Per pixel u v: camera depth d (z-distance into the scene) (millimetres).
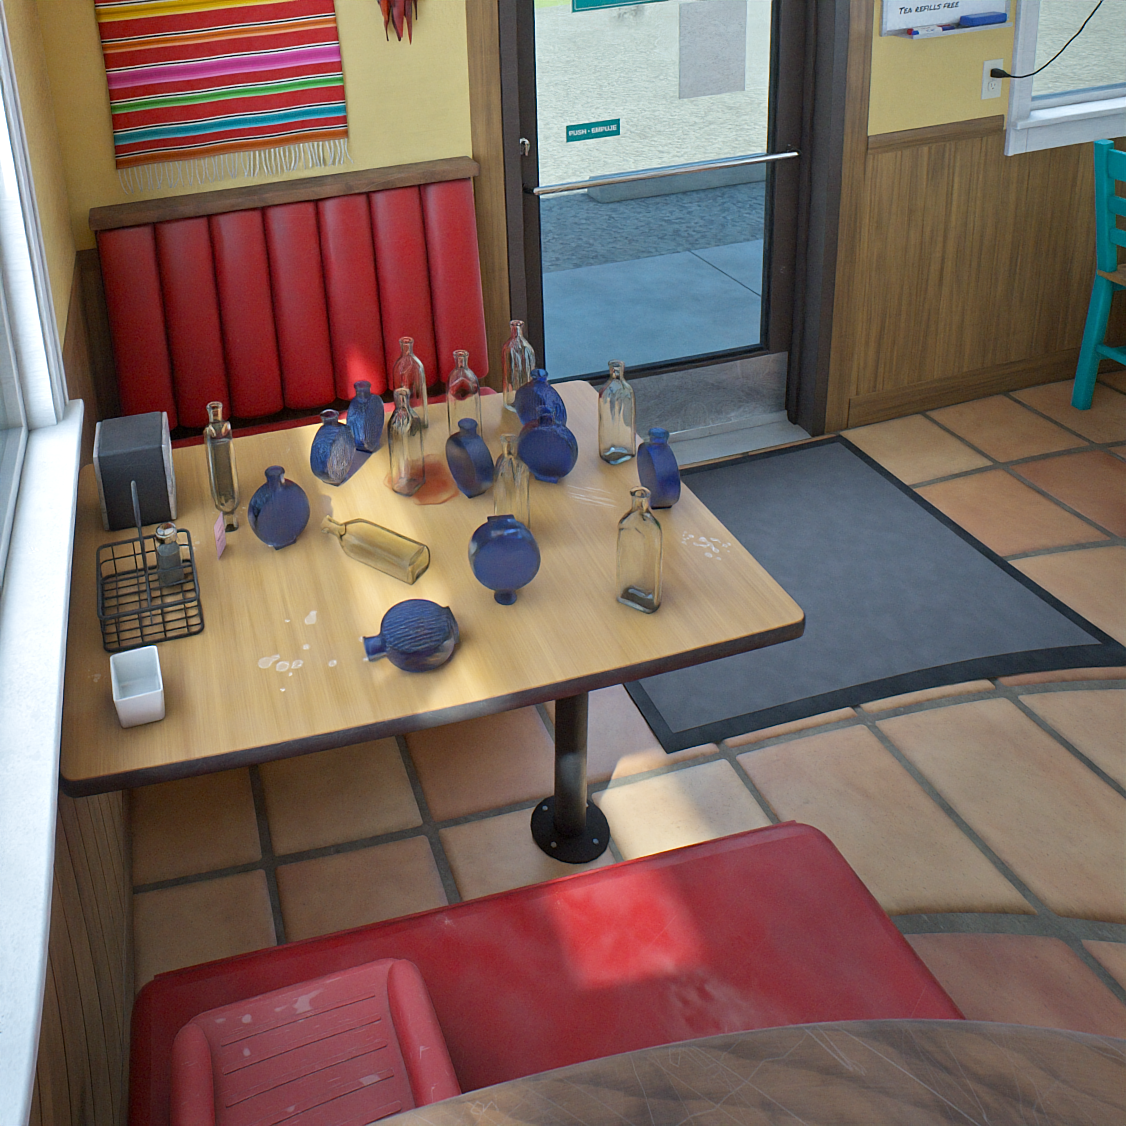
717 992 1162
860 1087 623
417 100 2529
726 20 2734
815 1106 614
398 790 1958
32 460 1610
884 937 1214
